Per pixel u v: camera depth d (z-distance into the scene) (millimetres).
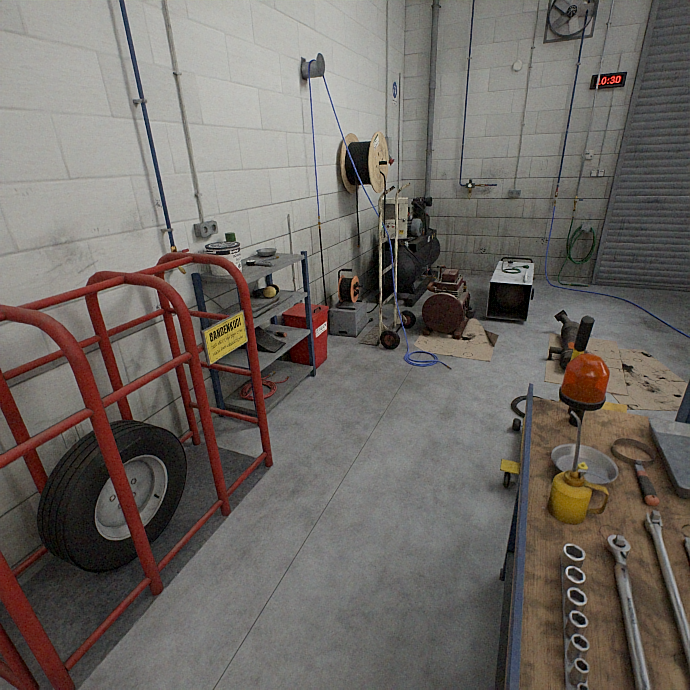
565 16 4482
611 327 4066
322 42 3428
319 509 2066
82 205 1802
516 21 4705
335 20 3574
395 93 5166
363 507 2068
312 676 1397
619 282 5247
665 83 4382
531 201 5355
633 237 5012
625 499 971
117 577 1754
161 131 2119
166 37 2070
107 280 1589
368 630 1528
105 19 1783
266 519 2019
